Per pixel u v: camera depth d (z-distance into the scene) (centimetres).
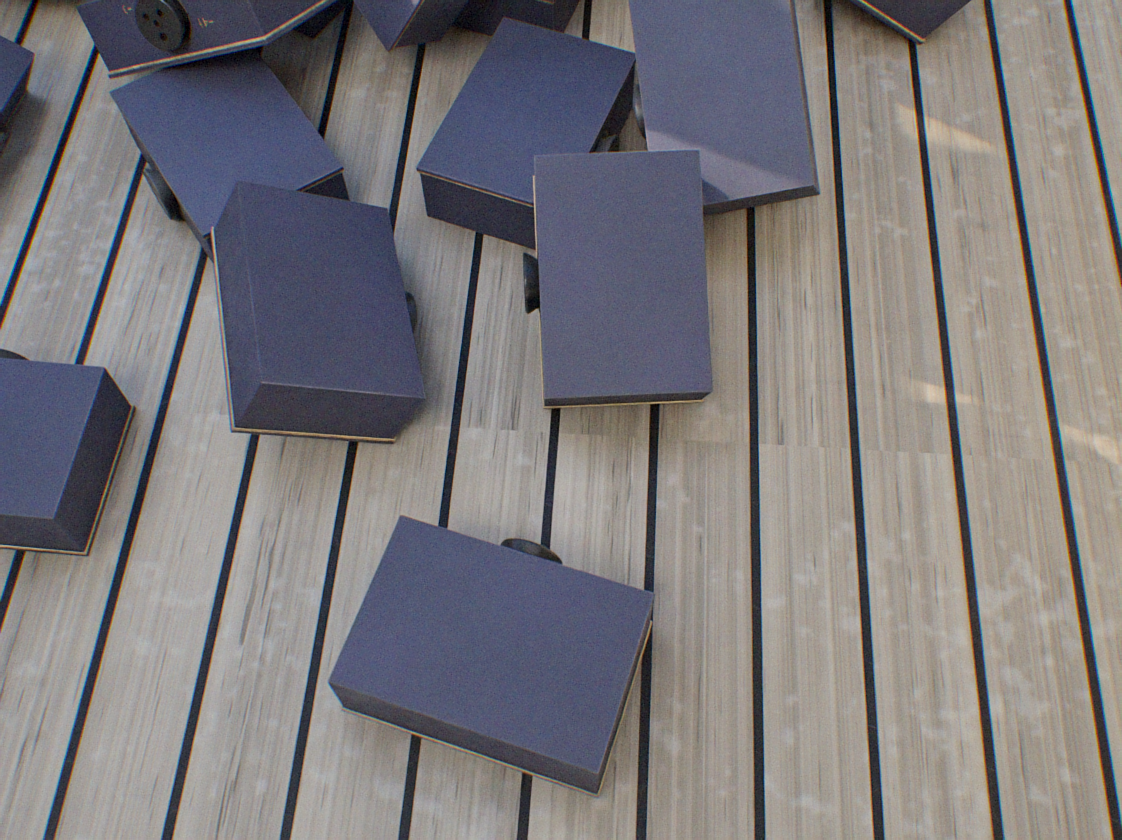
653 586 54.7
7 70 65.7
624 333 55.5
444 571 50.7
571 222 55.9
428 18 65.6
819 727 51.5
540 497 57.0
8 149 68.1
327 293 55.9
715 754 50.9
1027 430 58.6
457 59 71.3
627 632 49.3
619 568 55.2
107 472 57.2
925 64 70.8
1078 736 51.2
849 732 51.4
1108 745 51.0
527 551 51.6
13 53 66.2
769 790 50.2
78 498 54.3
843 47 71.5
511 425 59.0
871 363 60.5
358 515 56.6
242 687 52.6
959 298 62.5
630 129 68.5
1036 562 55.1
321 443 58.5
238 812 49.9
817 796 50.0
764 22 59.1
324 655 53.2
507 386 60.1
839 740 51.2
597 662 48.7
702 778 50.5
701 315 55.6
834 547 55.6
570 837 49.3
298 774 50.7
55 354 61.2
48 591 54.9
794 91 58.8
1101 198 65.7
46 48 72.1
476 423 59.0
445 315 62.2
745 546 55.7
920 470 57.5
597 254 55.8
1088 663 52.8
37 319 62.3
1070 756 50.8
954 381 60.0
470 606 49.9
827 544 55.7
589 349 55.4
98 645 53.6
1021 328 61.5
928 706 51.9
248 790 50.4
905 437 58.4
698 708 51.9
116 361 61.0
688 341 55.5
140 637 53.7
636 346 55.5
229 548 55.8
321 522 56.5
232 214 57.0
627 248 55.9
